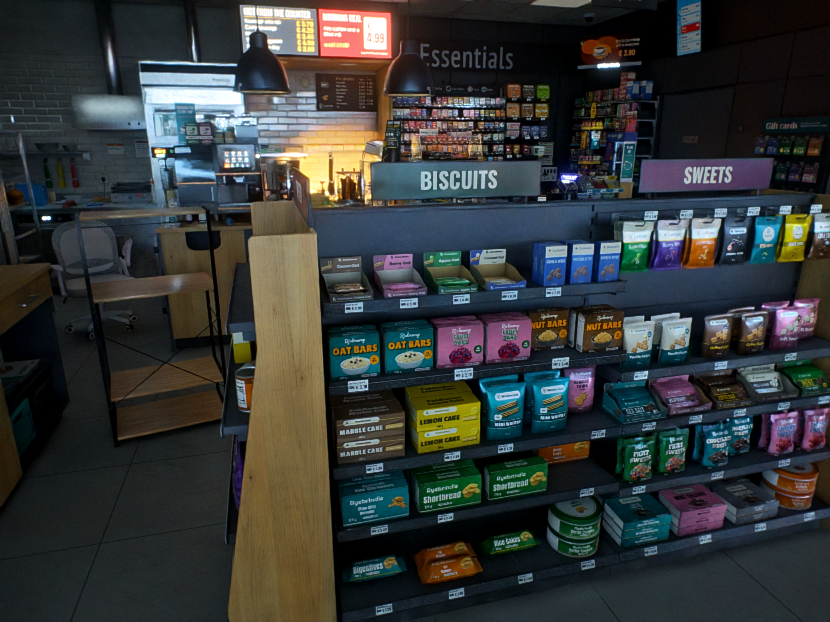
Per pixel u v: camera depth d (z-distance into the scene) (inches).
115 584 81.62
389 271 71.72
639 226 76.55
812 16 168.80
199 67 218.63
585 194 197.13
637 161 249.02
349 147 270.73
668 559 85.13
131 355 167.26
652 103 240.47
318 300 57.62
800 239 82.96
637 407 78.96
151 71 214.72
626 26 253.04
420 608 74.85
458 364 69.03
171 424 123.12
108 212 110.24
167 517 96.01
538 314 72.88
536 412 73.88
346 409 68.62
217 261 166.19
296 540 64.88
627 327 76.57
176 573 83.68
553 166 295.95
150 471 109.22
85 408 134.57
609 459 86.02
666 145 235.25
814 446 88.20
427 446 70.09
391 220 72.13
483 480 78.72
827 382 88.28
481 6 238.44
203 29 241.22
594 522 78.20
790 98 178.61
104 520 95.25
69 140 239.51
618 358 74.08
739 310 83.85
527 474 74.52
